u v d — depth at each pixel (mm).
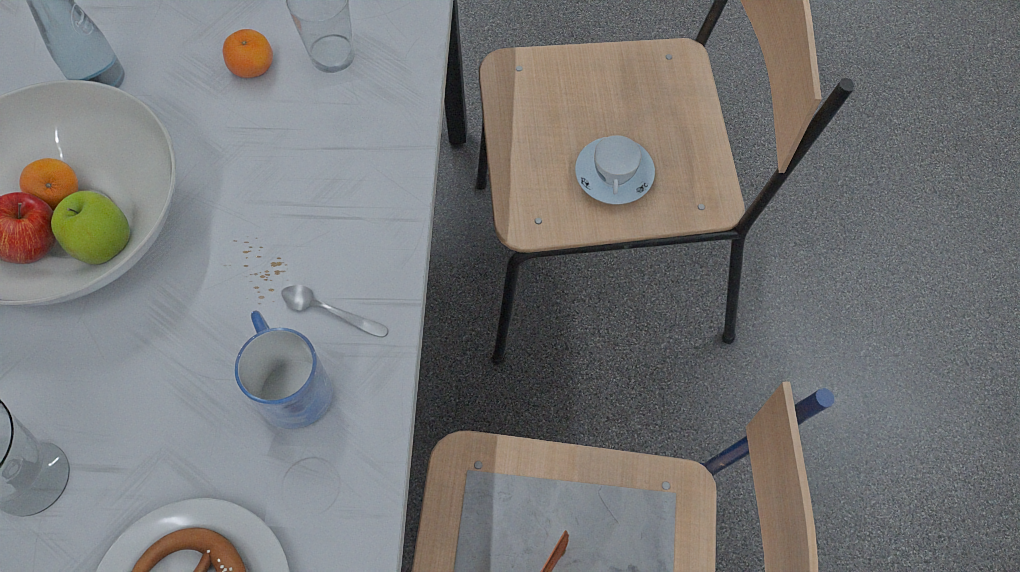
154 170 1068
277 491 951
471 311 1847
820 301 1862
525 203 1433
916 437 1740
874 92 2092
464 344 1816
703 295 1866
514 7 2194
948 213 1954
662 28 2169
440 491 1236
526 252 1409
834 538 1657
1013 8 2203
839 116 2062
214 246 1075
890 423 1752
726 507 1680
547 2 2202
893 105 2076
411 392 999
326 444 973
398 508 944
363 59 1197
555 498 1231
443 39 1212
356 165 1125
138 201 1072
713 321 1841
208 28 1217
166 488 952
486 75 1540
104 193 1093
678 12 2191
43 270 1036
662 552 1201
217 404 991
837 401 1770
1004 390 1782
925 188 1981
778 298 1865
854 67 2122
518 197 1437
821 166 2004
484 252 1906
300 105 1164
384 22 1224
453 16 1643
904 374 1795
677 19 2181
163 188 1051
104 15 1226
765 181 1986
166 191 1044
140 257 990
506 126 1496
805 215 1950
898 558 1643
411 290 1052
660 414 1756
